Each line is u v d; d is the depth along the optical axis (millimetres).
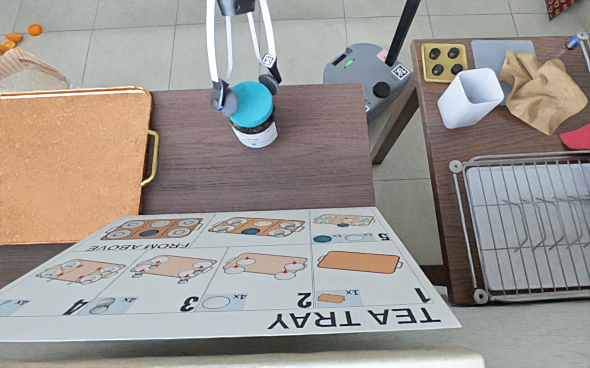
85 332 247
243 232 442
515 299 546
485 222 637
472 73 623
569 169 666
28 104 611
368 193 558
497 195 652
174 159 580
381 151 1304
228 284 310
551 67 681
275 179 567
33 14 1737
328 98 611
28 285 319
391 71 1419
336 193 558
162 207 555
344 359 220
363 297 281
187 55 1644
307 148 582
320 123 596
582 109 709
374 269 329
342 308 267
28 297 298
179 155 582
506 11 1703
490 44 755
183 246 403
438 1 1726
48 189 562
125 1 1751
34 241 535
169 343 383
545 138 690
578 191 653
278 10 1718
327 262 348
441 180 666
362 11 1710
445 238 633
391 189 1431
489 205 635
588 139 674
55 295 300
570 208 628
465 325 423
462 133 695
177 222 492
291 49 1646
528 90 681
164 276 330
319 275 321
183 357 239
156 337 239
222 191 562
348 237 412
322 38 1663
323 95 613
